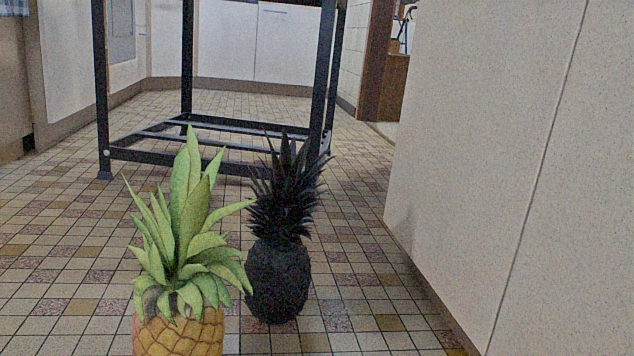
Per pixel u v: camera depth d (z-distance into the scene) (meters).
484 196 0.641
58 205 1.172
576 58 0.474
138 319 0.569
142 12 2.848
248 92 3.629
